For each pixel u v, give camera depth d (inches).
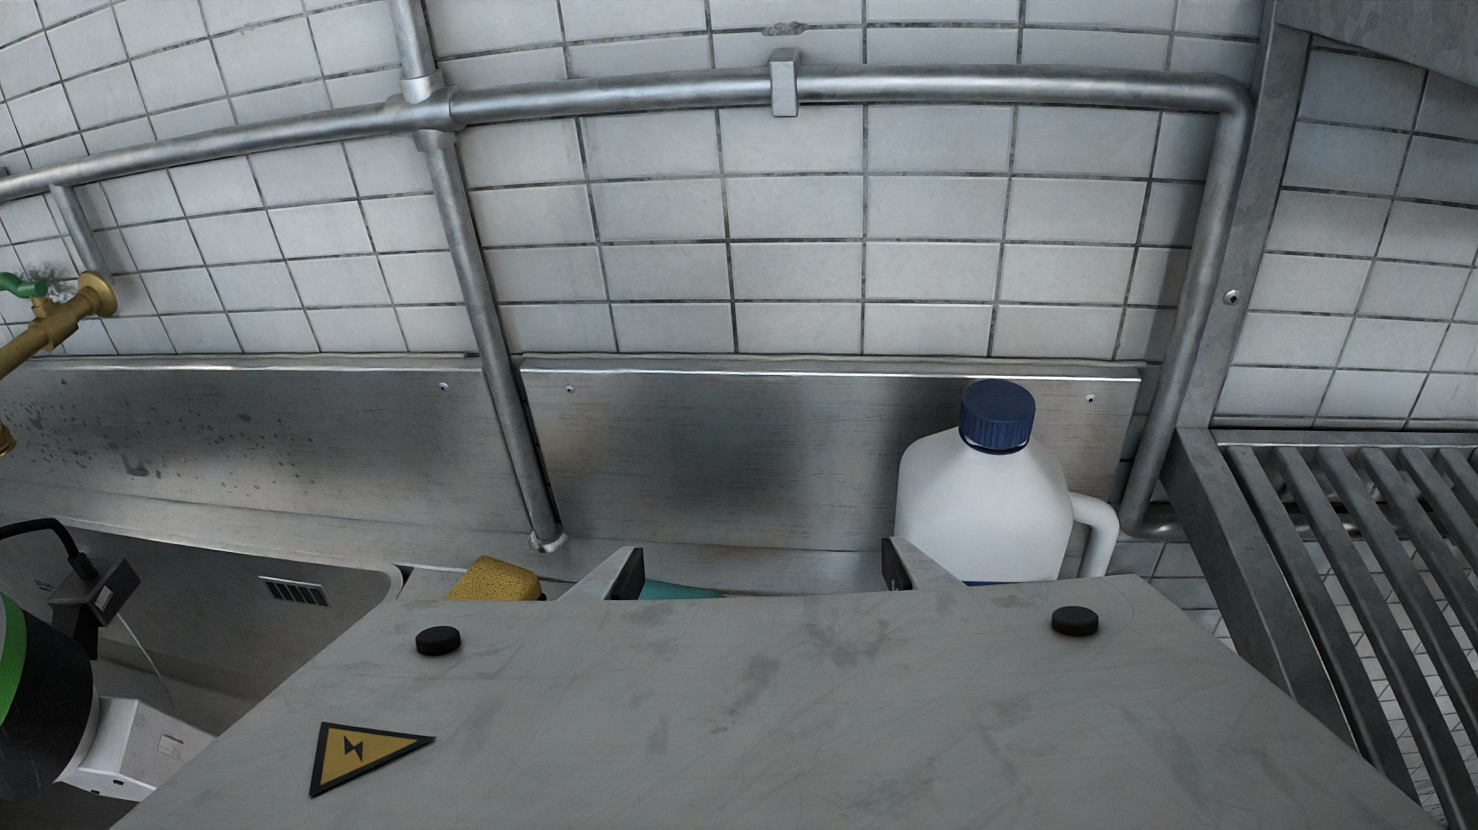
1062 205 19.81
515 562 28.53
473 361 25.54
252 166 22.74
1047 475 17.64
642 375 24.31
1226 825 2.04
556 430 26.25
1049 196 19.73
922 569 6.36
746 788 2.58
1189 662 3.11
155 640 36.70
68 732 12.35
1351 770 2.13
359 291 25.10
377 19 19.45
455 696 3.31
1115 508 25.67
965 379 22.57
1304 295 19.86
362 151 21.96
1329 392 21.52
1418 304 19.15
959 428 18.08
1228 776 2.28
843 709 3.08
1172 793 2.25
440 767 2.74
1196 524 20.63
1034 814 2.27
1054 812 2.27
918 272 21.72
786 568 27.23
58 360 29.65
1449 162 16.55
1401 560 16.96
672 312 23.79
